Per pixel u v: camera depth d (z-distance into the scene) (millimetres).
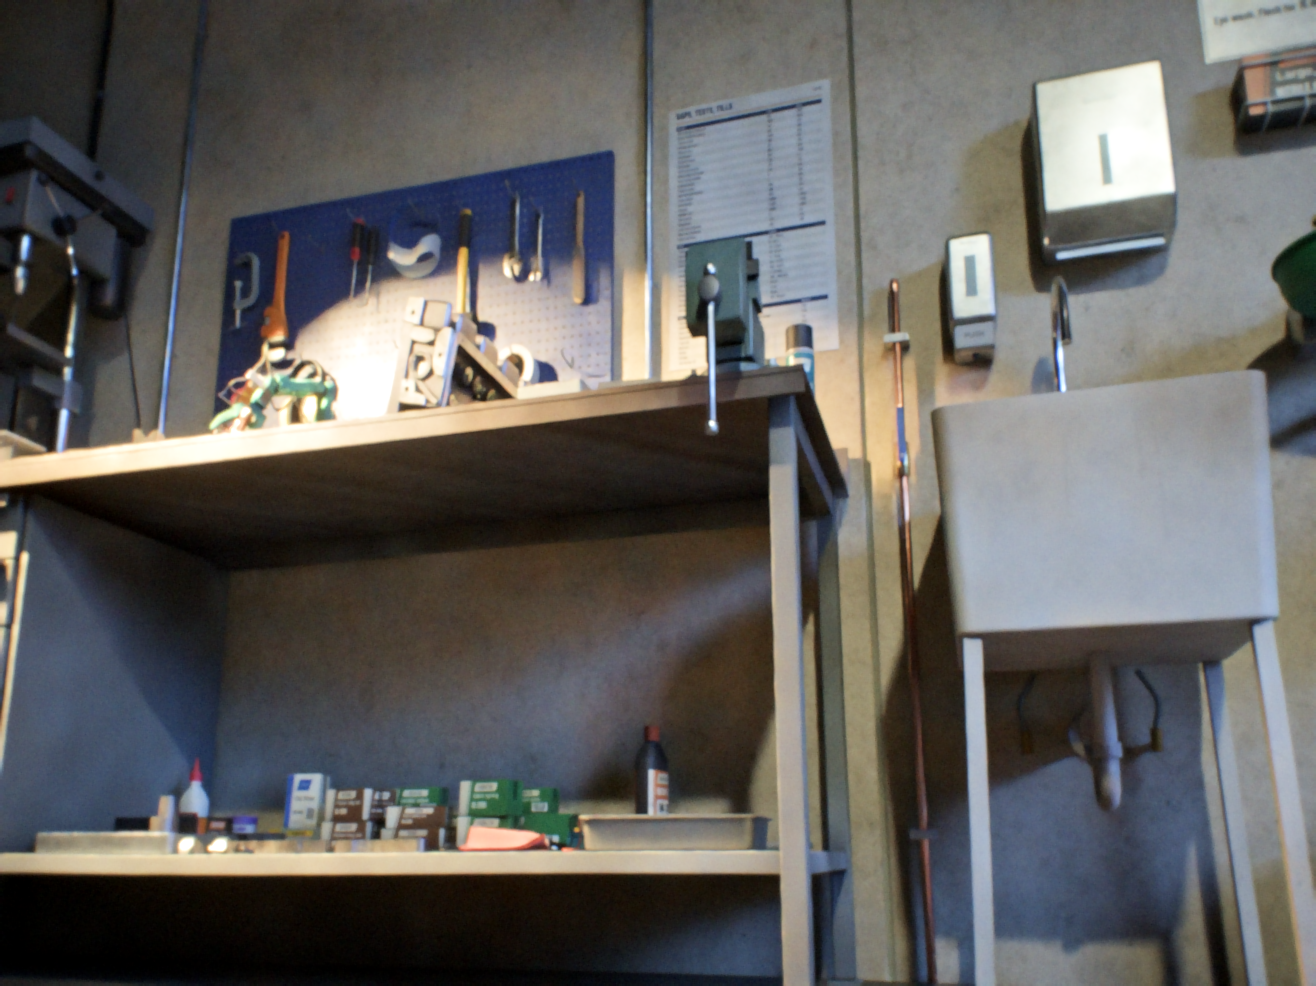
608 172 2973
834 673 2440
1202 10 2612
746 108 2914
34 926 3019
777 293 2775
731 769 2556
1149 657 2119
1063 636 1912
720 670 2613
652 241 2898
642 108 3012
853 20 2880
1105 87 2508
